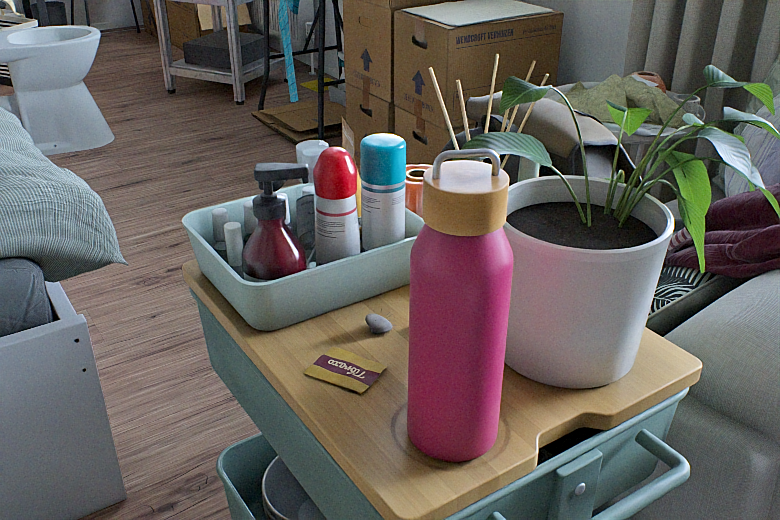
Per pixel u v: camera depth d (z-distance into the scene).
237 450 1.017
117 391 1.882
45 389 1.376
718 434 0.772
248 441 1.022
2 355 1.305
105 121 3.371
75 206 1.364
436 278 0.514
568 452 0.626
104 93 3.983
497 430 0.607
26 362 1.335
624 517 0.596
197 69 3.855
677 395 0.689
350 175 0.725
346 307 0.780
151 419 1.794
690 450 0.795
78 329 1.364
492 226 0.503
